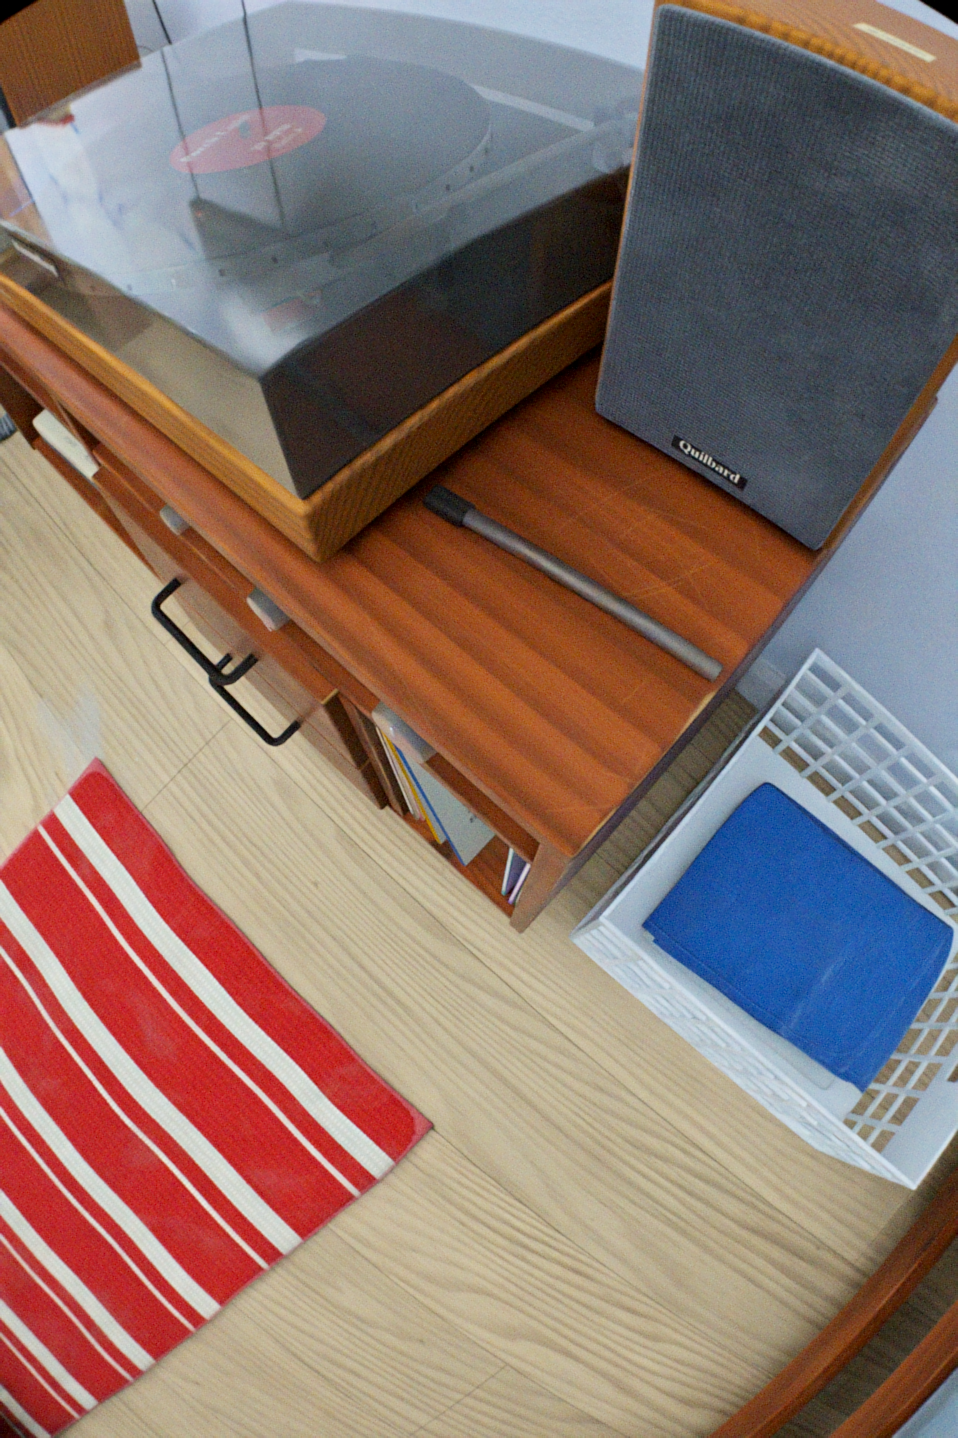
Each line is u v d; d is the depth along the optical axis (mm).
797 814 796
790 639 792
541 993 828
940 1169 736
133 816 882
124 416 369
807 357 238
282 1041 802
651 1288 711
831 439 263
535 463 351
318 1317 701
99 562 1007
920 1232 615
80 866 865
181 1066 793
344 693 489
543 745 308
